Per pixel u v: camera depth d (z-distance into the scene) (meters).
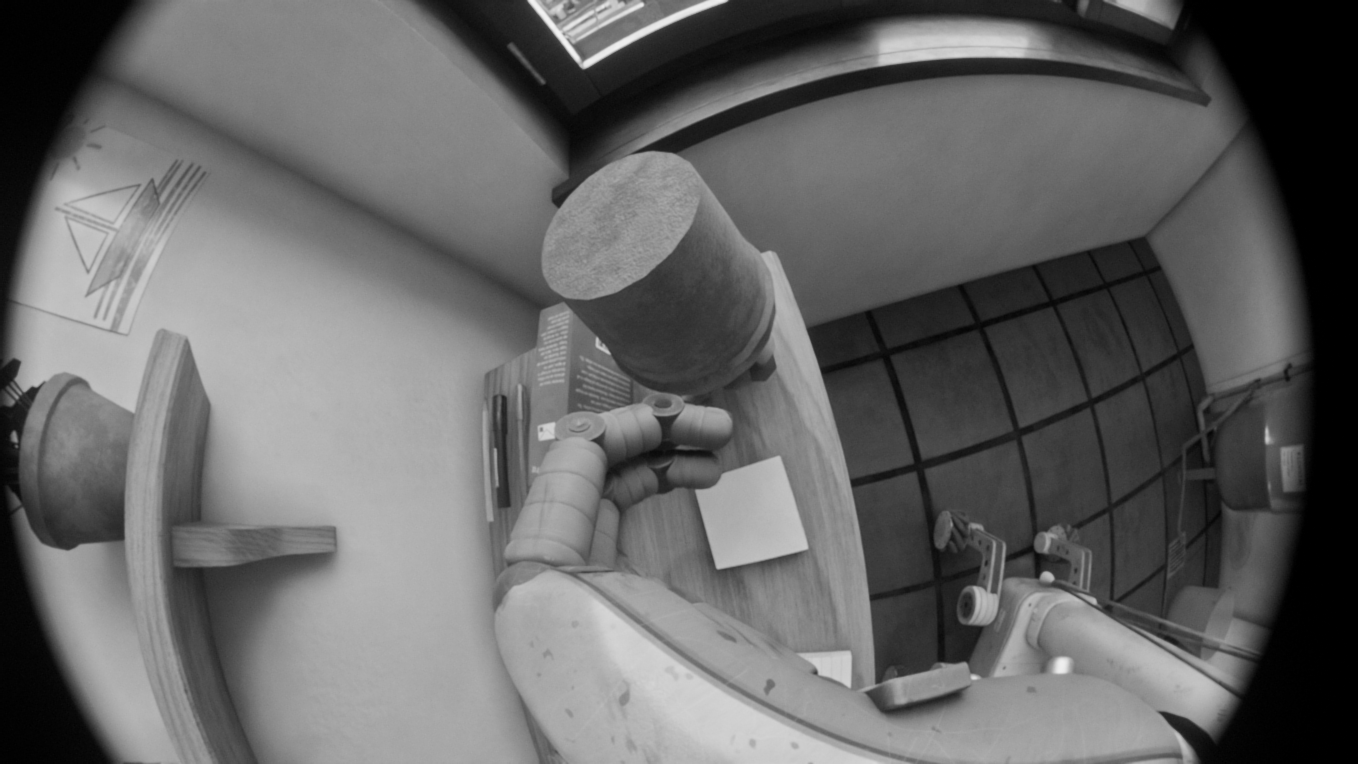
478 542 0.370
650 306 0.112
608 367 0.276
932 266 0.643
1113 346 0.412
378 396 0.297
